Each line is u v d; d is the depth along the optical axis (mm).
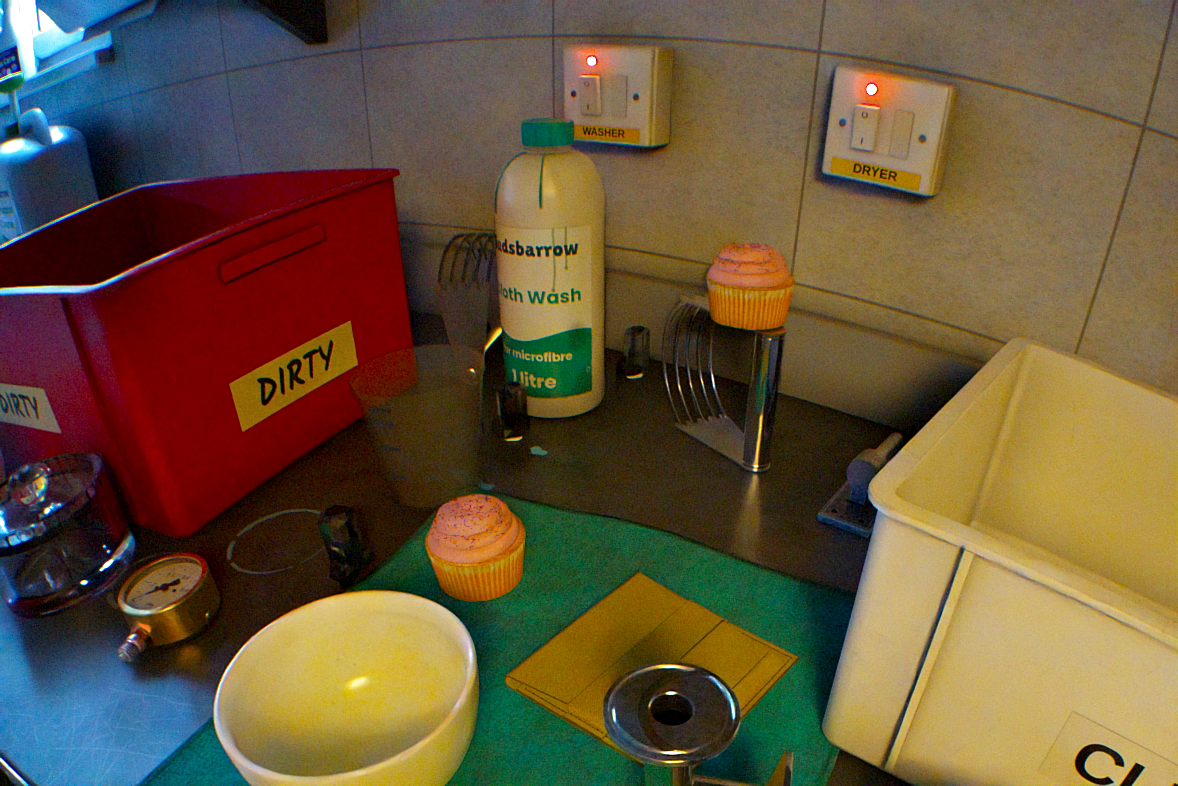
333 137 696
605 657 445
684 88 535
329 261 518
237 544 519
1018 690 329
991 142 468
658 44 512
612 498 563
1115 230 470
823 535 547
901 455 329
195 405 474
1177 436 432
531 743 414
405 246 749
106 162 841
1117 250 479
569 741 416
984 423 429
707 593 497
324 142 704
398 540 523
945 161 490
